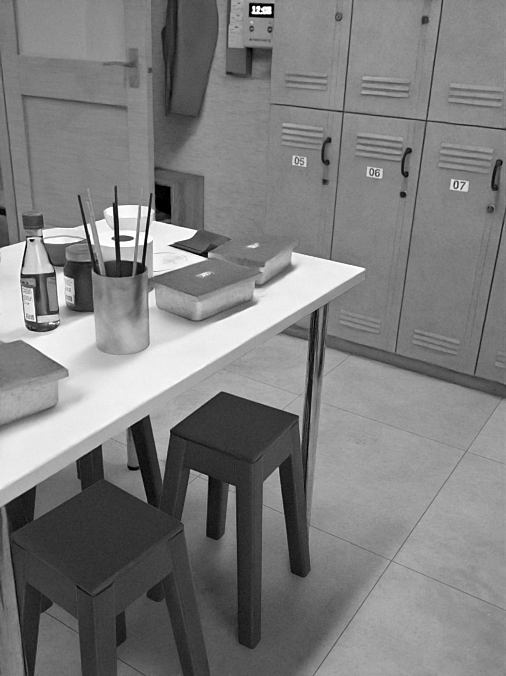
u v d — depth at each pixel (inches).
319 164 101.51
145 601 62.48
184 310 47.48
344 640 59.39
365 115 95.33
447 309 98.18
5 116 133.69
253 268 53.78
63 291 51.72
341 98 96.39
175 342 44.38
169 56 125.87
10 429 34.45
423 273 98.35
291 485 60.95
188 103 126.69
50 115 127.12
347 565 67.62
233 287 48.61
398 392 99.92
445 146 90.73
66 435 34.16
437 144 91.35
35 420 35.30
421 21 87.29
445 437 89.43
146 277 41.81
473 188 90.71
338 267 59.26
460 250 94.36
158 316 48.11
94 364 41.17
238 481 54.20
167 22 121.90
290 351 110.94
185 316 47.62
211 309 47.88
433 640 59.75
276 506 75.41
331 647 58.67
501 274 92.43
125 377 39.85
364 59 92.86
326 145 99.92
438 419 93.47
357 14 91.41
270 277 55.38
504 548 70.70
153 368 41.00
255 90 123.60
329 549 69.57
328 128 98.90
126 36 113.07
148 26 111.46
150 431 70.48
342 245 103.84
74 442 33.64
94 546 43.63
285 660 57.30
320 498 76.97
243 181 131.29
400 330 103.28
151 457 71.28
